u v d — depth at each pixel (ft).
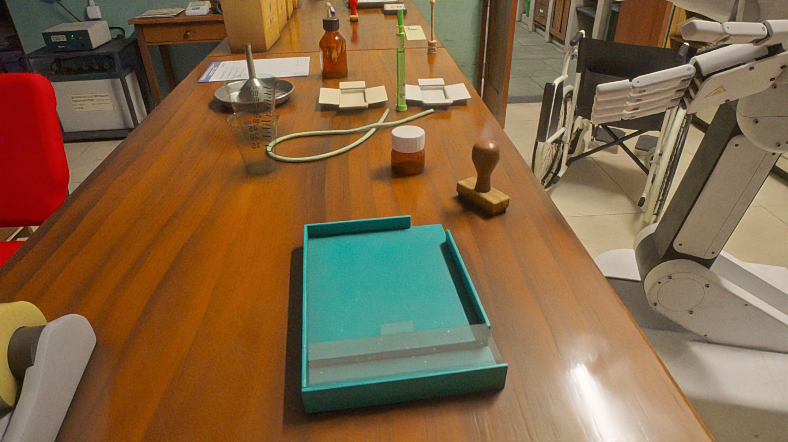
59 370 0.992
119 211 1.711
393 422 0.984
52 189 4.505
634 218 7.231
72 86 9.656
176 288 1.350
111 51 9.124
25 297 1.324
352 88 2.852
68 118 9.999
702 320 3.409
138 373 1.098
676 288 3.324
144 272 1.413
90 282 1.377
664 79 1.444
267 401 1.031
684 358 3.368
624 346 1.141
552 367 1.095
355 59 3.417
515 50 15.999
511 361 1.112
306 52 3.642
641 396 1.021
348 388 0.978
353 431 0.968
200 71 3.249
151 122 2.455
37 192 4.485
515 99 11.816
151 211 1.707
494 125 2.326
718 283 3.232
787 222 7.055
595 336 1.171
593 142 9.595
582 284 1.335
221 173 1.948
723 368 3.281
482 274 1.380
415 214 1.658
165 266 1.436
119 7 9.852
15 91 4.208
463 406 1.013
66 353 1.027
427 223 1.609
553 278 1.359
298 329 1.211
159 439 0.956
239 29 3.584
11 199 4.484
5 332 0.928
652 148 8.199
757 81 1.495
